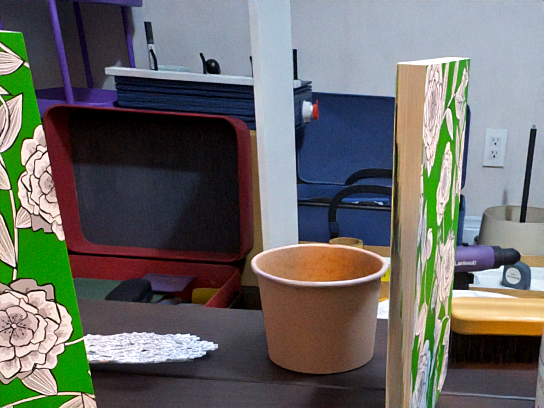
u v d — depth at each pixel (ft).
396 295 1.113
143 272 6.057
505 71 7.114
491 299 1.779
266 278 1.547
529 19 6.899
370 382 1.628
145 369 1.632
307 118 6.631
